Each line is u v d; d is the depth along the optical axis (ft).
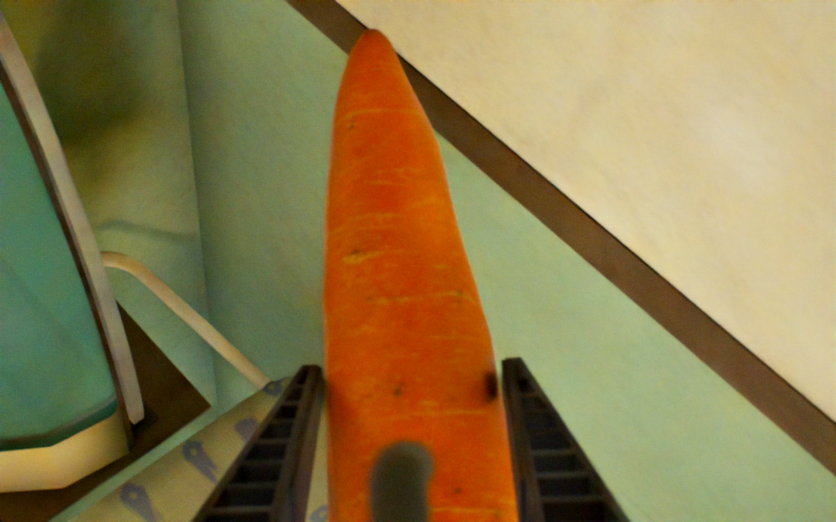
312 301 2.648
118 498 2.211
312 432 1.037
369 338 1.107
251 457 0.960
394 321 1.111
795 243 1.472
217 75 2.427
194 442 2.284
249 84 2.342
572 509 0.852
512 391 1.051
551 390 2.079
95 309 1.994
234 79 2.379
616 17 1.504
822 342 1.525
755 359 1.632
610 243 1.741
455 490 1.050
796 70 1.337
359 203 1.162
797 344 1.562
